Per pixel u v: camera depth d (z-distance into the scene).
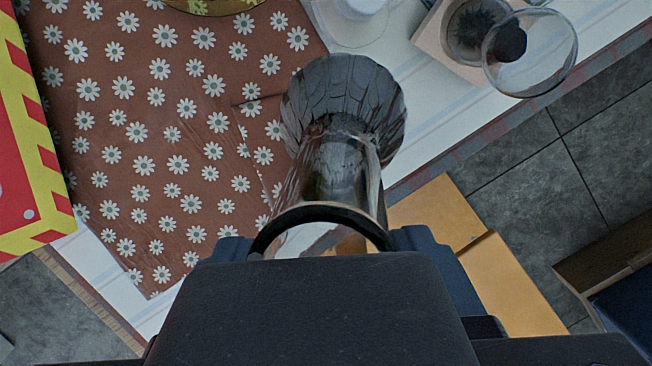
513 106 0.463
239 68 0.436
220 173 0.468
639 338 1.079
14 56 0.378
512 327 0.534
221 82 0.440
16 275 1.382
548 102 0.463
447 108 0.459
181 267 0.500
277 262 0.056
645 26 0.444
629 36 0.446
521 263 1.445
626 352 0.067
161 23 0.421
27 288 1.398
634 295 1.177
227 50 0.431
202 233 0.488
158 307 0.516
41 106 0.403
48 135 0.411
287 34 0.429
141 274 0.501
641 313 1.126
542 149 1.328
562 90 0.460
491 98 0.457
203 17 0.421
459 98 0.456
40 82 0.433
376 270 0.053
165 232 0.486
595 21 0.438
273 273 0.054
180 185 0.471
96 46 0.425
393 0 0.425
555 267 1.436
